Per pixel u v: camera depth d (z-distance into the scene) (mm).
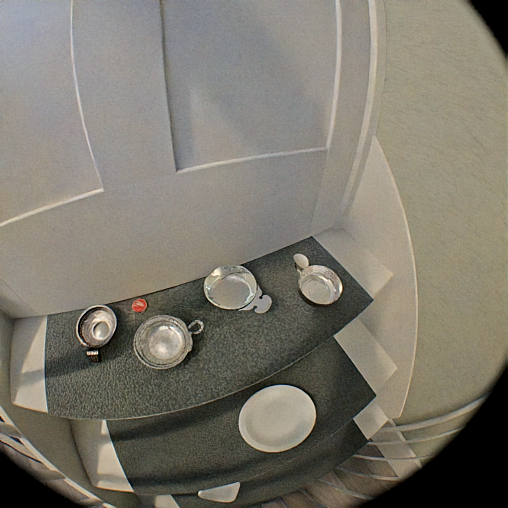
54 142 150
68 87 129
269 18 156
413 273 267
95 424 206
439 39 85
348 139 302
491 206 96
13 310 211
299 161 285
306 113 250
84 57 116
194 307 303
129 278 282
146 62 144
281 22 162
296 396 281
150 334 256
